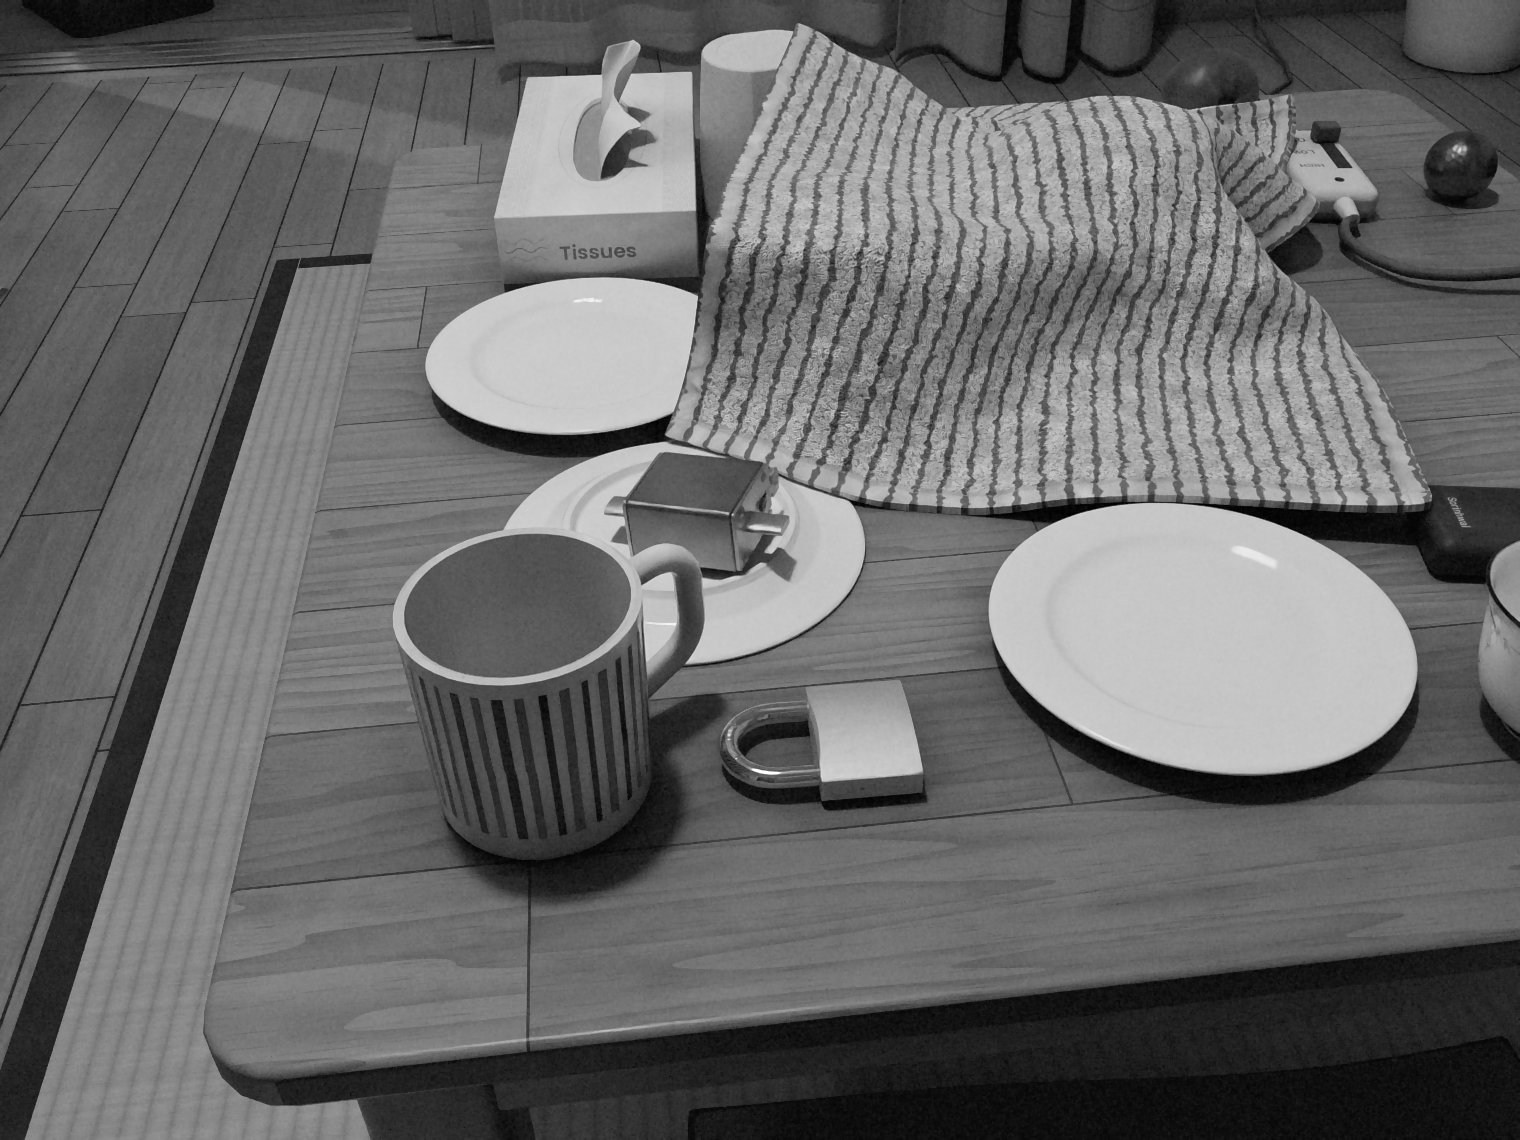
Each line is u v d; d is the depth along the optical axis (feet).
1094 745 1.752
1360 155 3.187
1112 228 2.305
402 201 3.091
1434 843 1.619
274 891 1.597
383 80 7.588
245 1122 2.804
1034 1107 2.487
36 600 4.137
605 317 2.583
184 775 3.554
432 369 2.414
